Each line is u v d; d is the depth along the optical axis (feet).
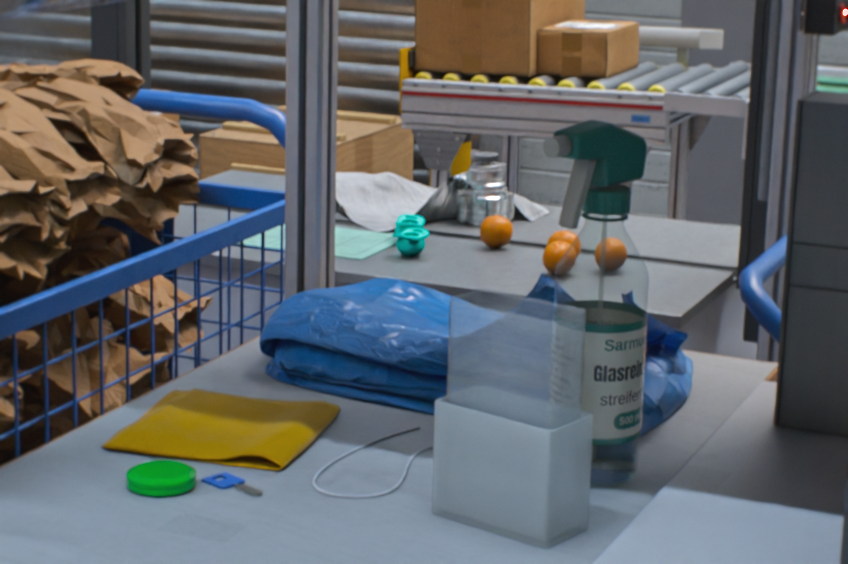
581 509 4.466
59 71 7.341
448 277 9.267
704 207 19.157
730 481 4.580
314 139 6.126
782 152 8.613
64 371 6.948
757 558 4.118
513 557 4.174
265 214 7.385
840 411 4.914
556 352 4.582
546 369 5.134
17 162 6.399
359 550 4.190
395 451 4.825
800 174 4.822
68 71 7.345
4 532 4.239
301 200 6.234
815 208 4.825
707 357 5.711
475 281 9.205
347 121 18.821
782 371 4.958
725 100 14.408
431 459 4.774
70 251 7.658
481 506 4.468
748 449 4.809
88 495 4.472
